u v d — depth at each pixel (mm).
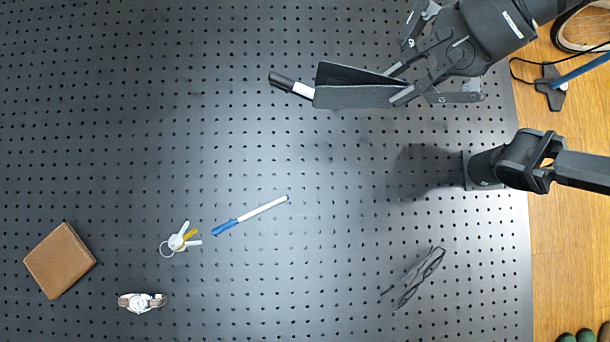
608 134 1549
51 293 537
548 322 1383
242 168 613
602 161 406
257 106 640
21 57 611
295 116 634
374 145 638
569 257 1435
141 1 646
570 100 1556
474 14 306
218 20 651
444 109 660
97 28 631
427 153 643
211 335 567
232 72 638
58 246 550
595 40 1631
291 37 657
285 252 597
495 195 642
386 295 599
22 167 581
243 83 636
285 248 598
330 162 627
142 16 642
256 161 617
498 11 290
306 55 654
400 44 392
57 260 547
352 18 673
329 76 446
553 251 1433
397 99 412
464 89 352
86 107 607
